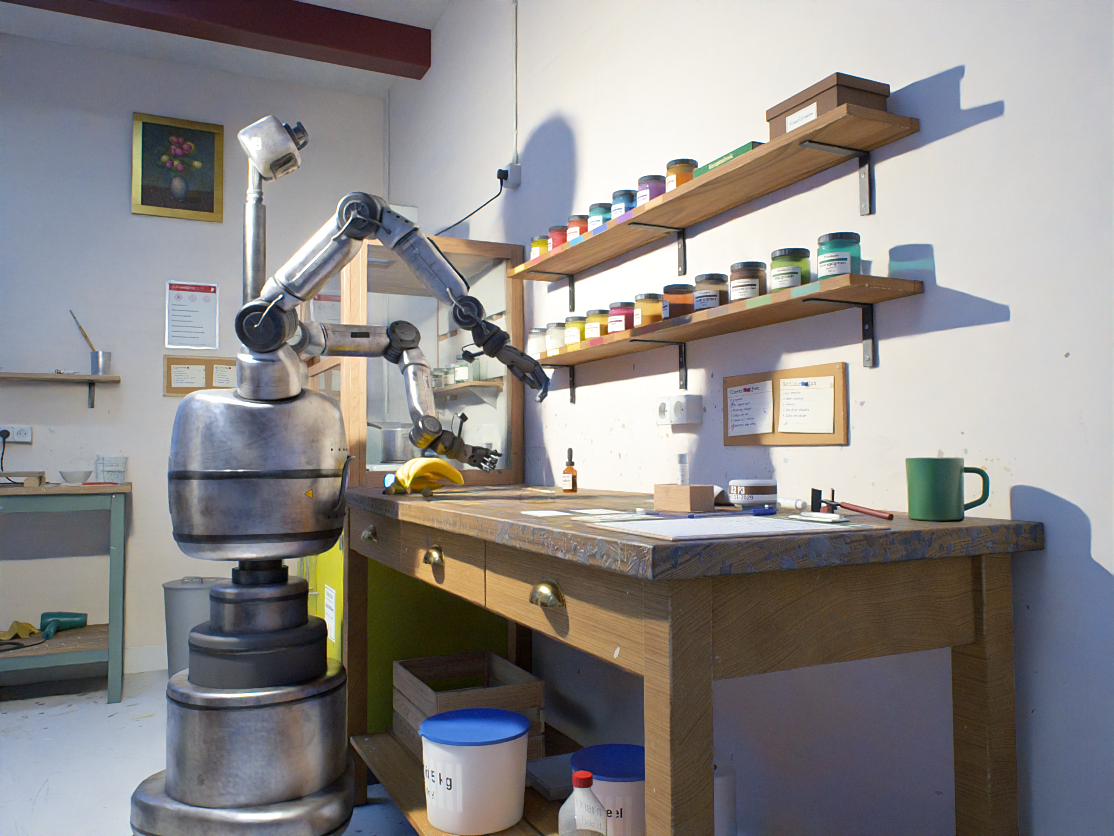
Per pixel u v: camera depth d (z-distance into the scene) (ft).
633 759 5.998
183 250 13.776
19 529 12.657
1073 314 3.950
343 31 12.233
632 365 7.465
